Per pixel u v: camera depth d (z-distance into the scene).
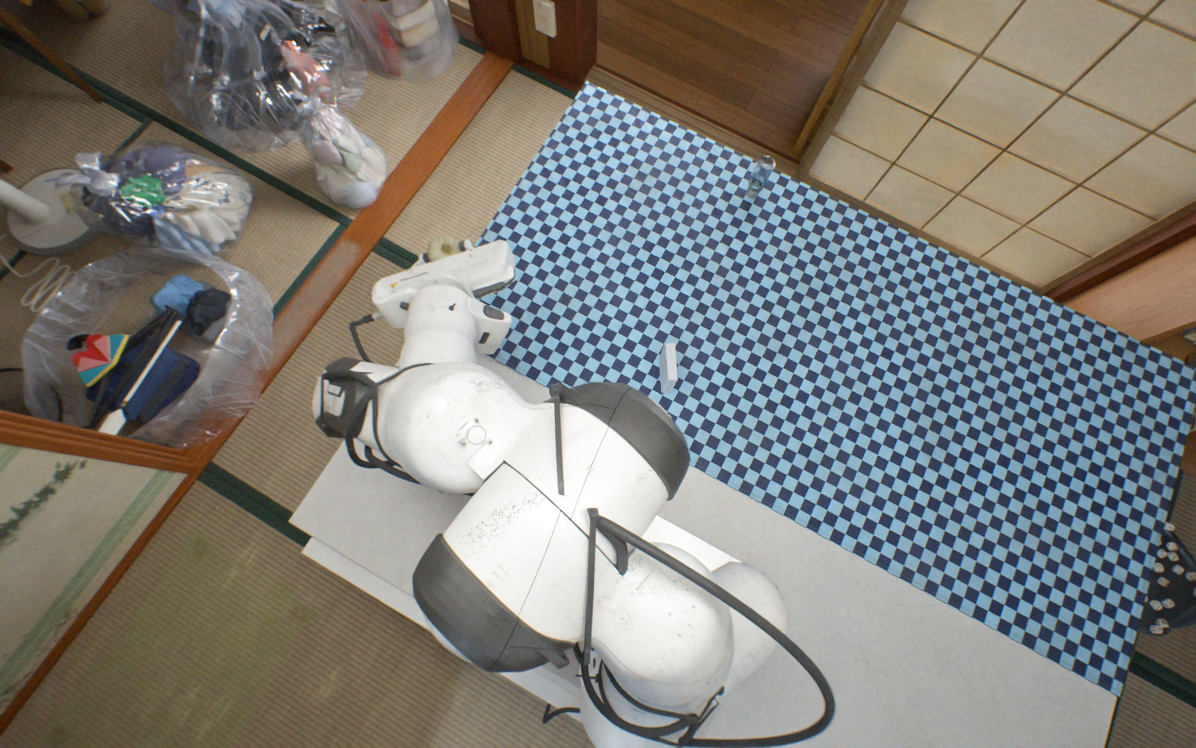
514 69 2.165
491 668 0.359
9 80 2.092
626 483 0.379
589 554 0.361
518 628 0.349
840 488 1.033
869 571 0.996
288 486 1.726
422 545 0.988
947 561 1.003
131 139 2.038
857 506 1.025
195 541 1.677
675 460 0.399
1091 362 1.112
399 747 1.548
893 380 1.091
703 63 2.196
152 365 1.655
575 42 1.967
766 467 1.039
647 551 0.357
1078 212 1.620
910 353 1.107
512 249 1.145
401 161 2.038
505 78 2.153
